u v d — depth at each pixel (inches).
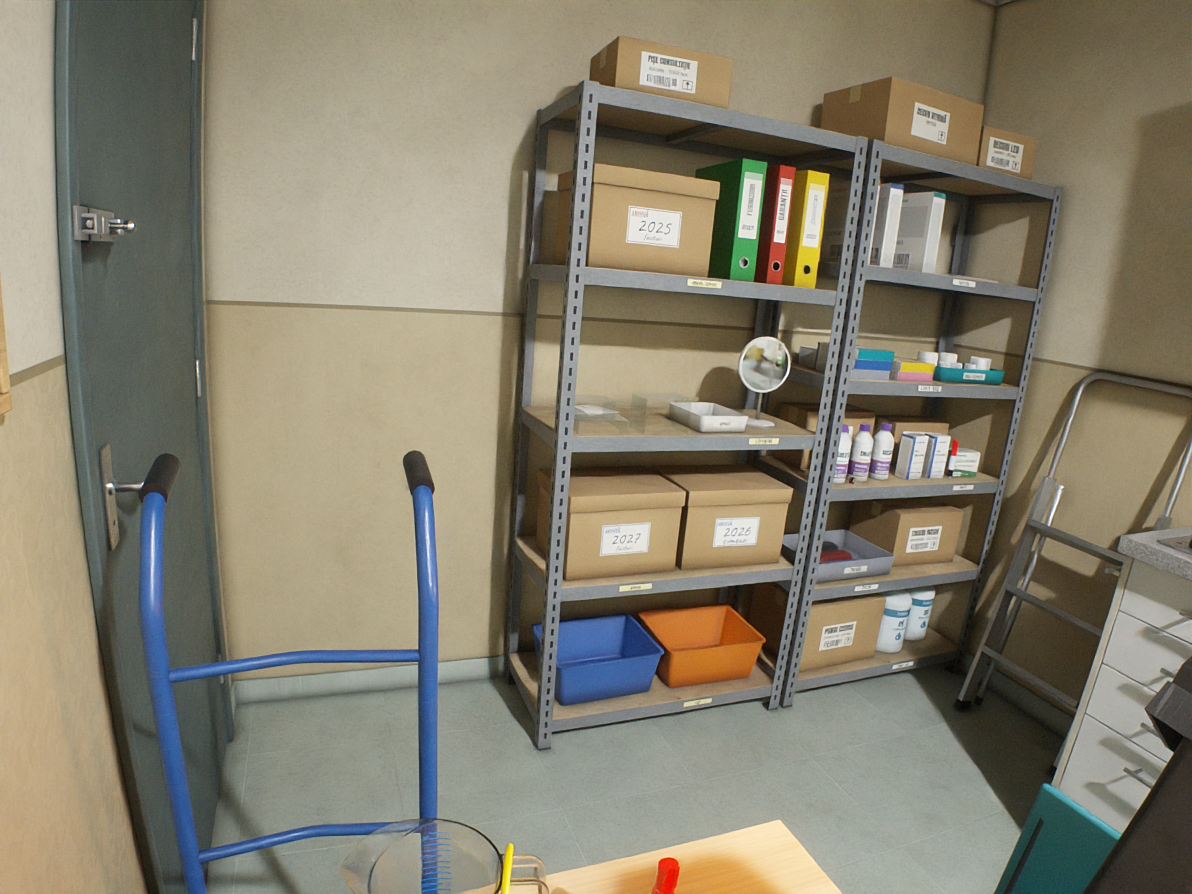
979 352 101.86
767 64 85.38
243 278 71.69
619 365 89.31
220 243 70.00
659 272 72.06
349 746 77.93
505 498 88.69
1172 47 72.37
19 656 25.14
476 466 86.25
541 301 83.63
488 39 73.66
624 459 93.10
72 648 31.02
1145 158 76.97
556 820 69.90
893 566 98.29
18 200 25.34
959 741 86.98
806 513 84.98
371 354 78.43
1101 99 81.48
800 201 75.99
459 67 73.46
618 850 66.56
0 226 23.88
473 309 81.09
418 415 82.12
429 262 77.98
